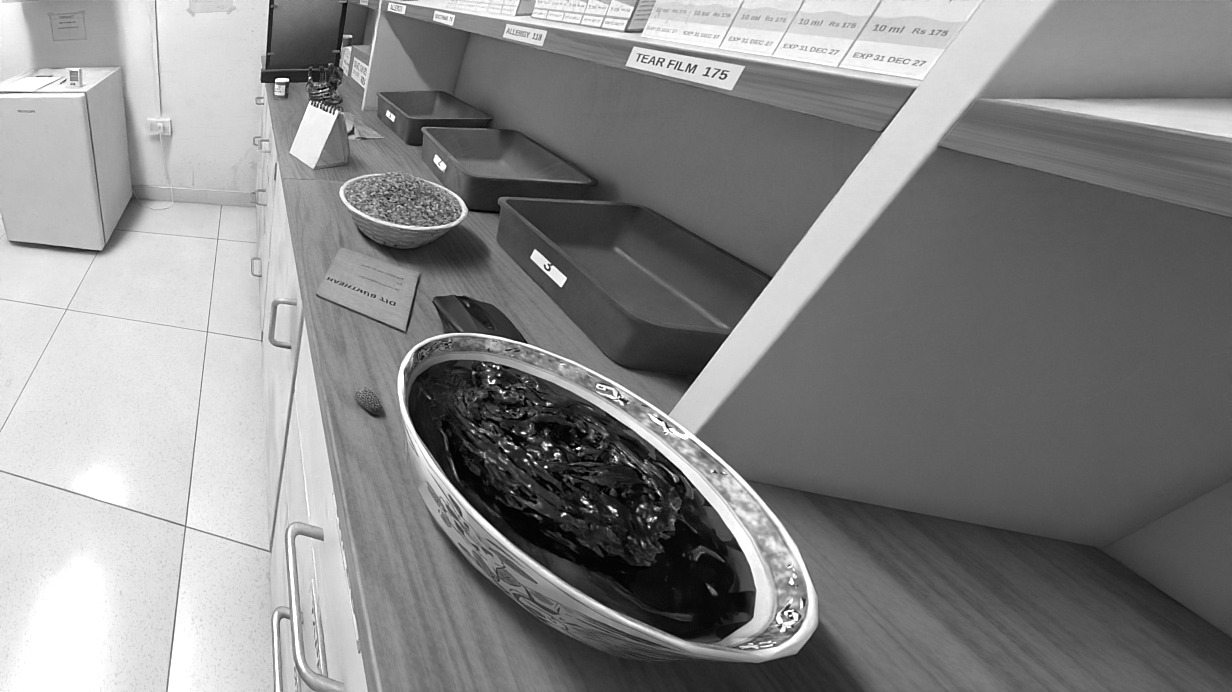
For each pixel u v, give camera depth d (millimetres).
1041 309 197
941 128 181
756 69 247
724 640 179
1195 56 153
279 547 677
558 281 416
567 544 210
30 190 1882
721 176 427
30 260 1966
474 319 379
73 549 934
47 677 762
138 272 1822
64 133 1697
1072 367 203
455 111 883
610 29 375
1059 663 200
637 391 337
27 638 811
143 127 2243
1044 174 177
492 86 824
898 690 196
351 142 867
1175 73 156
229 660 764
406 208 498
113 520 979
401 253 521
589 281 374
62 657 784
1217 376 190
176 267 1834
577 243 503
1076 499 227
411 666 214
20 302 1702
